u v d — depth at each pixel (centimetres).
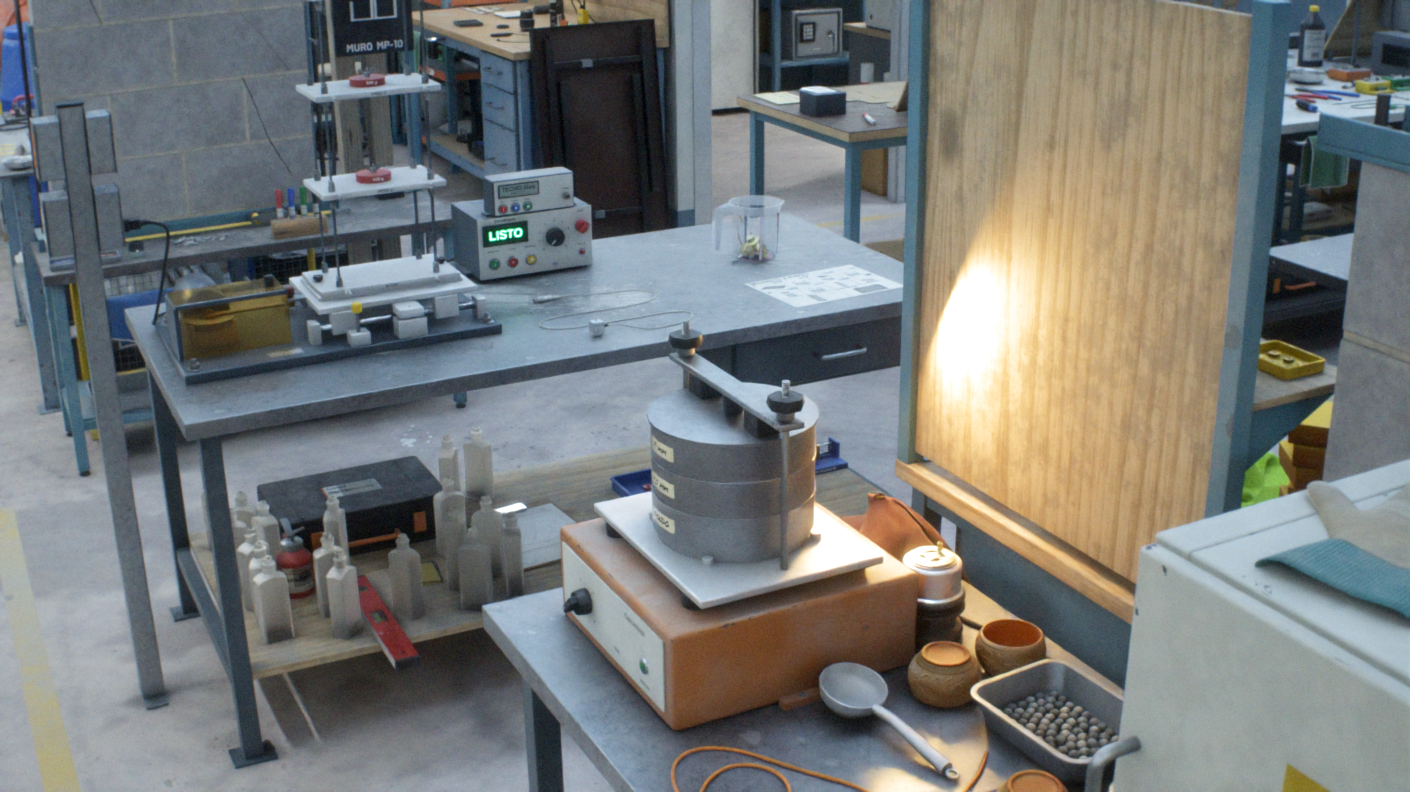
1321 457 199.3
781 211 736.8
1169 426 188.2
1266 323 577.7
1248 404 176.9
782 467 186.6
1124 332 192.8
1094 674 197.4
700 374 199.6
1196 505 186.1
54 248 299.7
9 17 706.8
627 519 205.0
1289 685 95.3
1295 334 565.6
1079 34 190.6
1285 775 96.6
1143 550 106.1
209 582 348.7
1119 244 190.9
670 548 196.9
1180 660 104.3
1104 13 185.9
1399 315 162.4
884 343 356.7
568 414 498.3
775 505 191.3
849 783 175.6
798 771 178.7
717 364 347.5
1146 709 108.3
